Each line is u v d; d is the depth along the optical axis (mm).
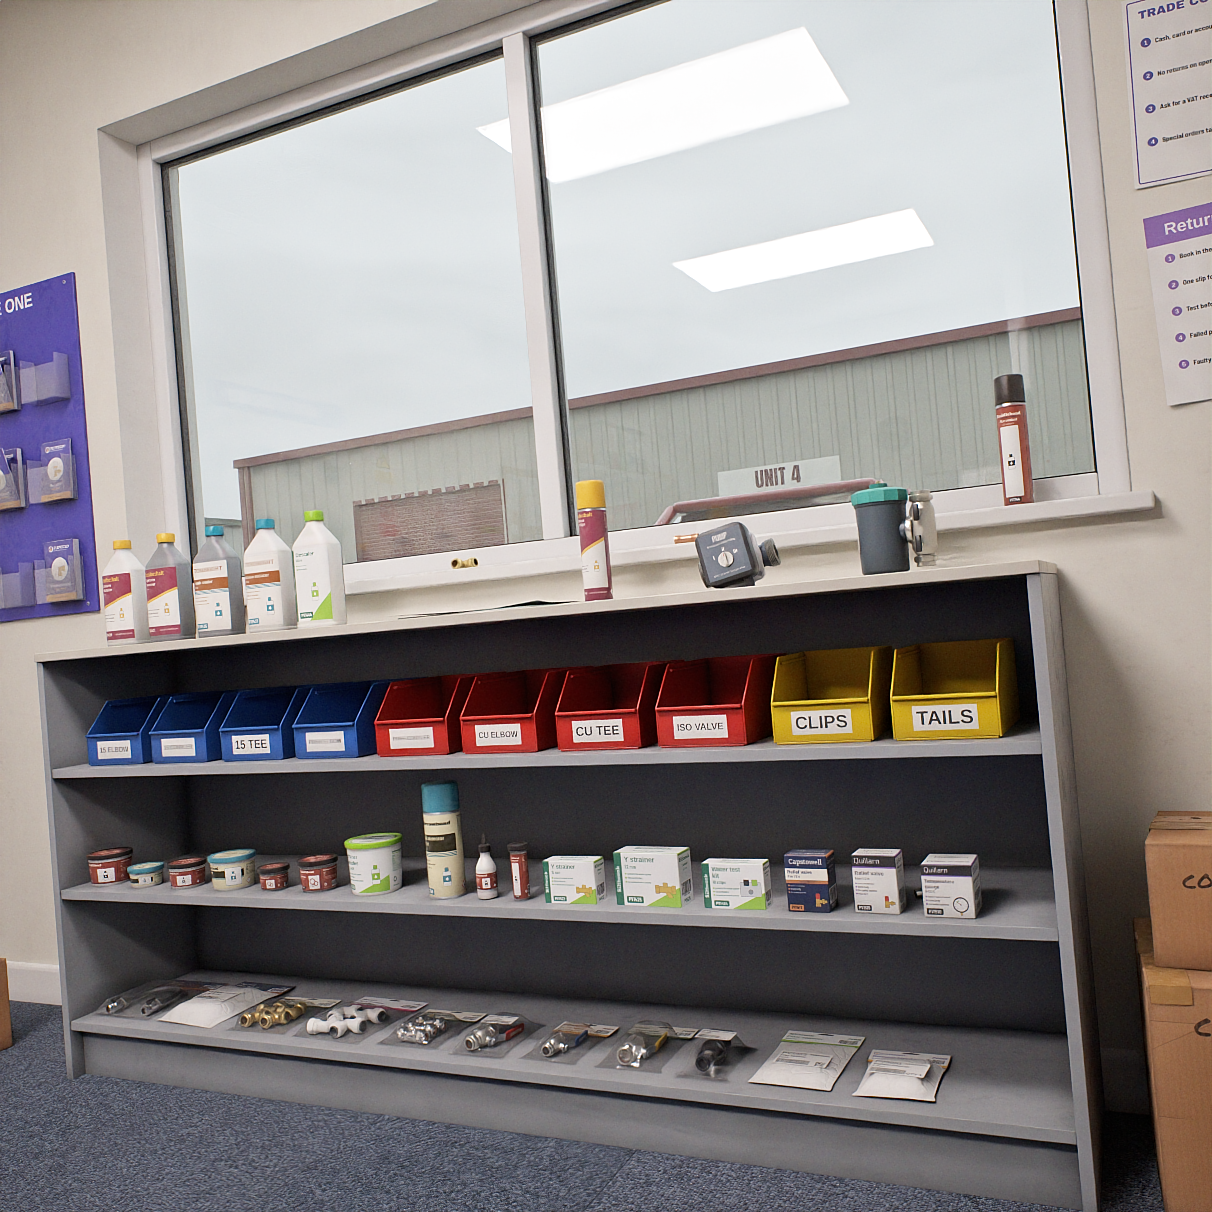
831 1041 1849
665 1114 1760
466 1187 1706
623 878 1794
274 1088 2101
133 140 2790
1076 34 1888
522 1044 1958
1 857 2916
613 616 2137
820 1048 1798
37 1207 1756
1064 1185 1512
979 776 1857
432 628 2135
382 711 2021
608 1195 1646
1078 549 1796
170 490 2791
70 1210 1737
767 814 2015
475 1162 1784
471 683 2030
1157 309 1737
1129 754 1771
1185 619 1733
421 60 2448
